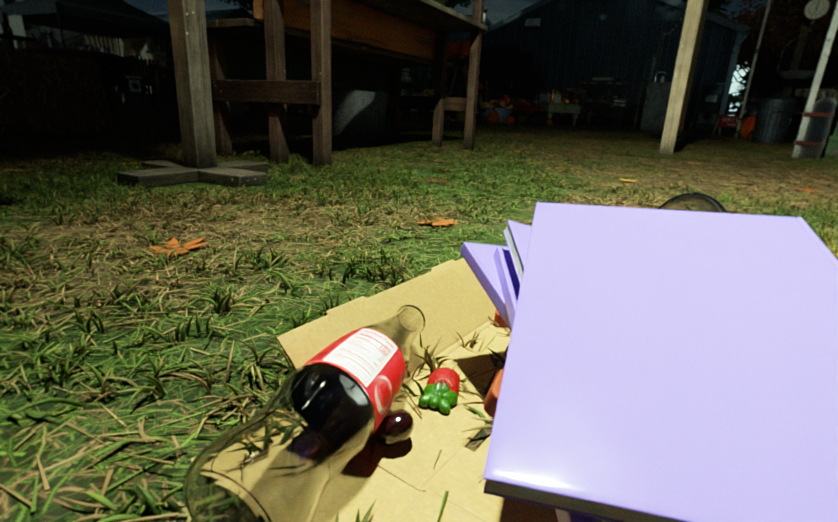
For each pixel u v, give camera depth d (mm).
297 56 2015
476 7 2328
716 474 162
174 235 719
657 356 211
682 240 293
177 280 534
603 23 16730
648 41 16220
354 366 268
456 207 1013
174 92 13221
